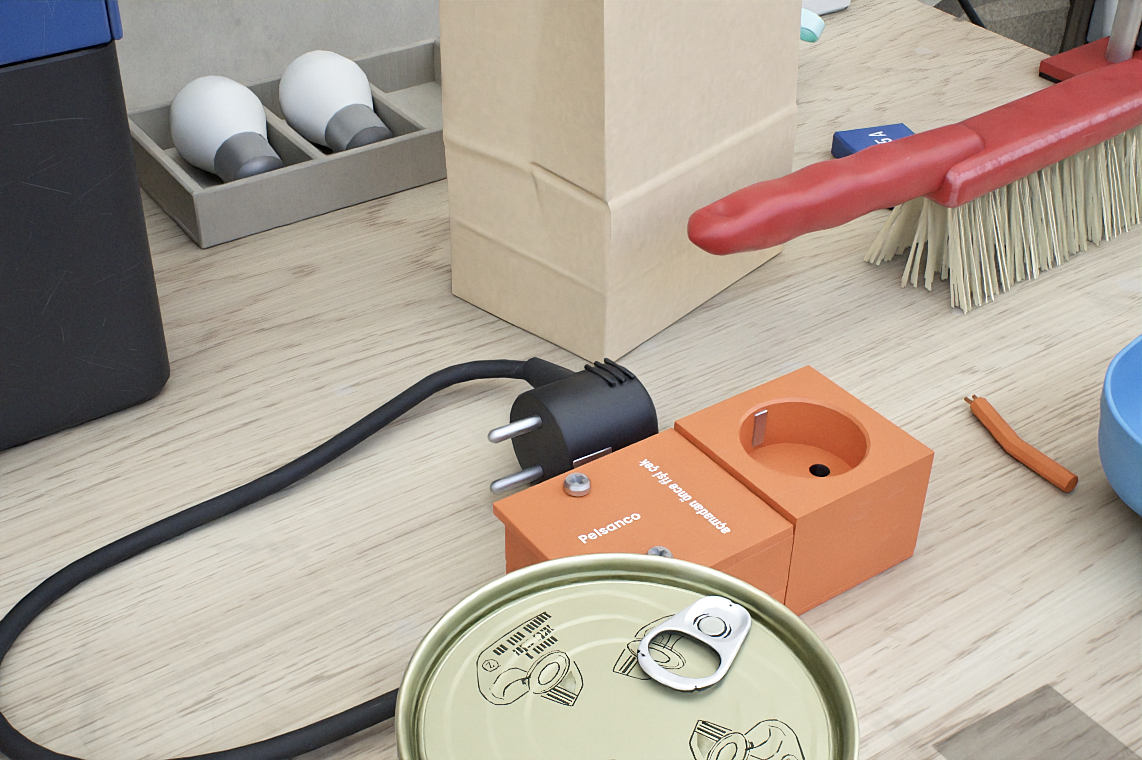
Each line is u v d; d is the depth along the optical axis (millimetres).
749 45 544
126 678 417
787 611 348
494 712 328
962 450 511
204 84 644
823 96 757
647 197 524
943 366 554
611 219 512
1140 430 490
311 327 569
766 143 575
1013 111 597
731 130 555
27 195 458
